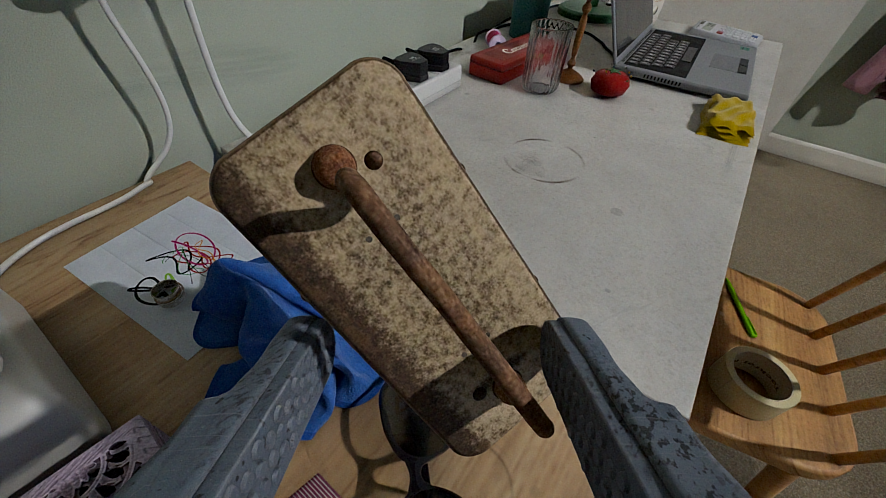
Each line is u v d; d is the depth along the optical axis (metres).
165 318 0.308
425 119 0.086
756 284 0.737
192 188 0.429
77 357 0.282
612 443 0.062
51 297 0.319
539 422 0.080
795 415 0.559
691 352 0.303
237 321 0.272
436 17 0.744
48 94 0.353
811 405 0.570
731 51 0.785
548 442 0.252
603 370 0.077
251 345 0.261
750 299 0.710
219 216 0.397
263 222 0.082
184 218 0.393
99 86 0.380
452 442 0.109
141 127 0.426
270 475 0.067
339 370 0.274
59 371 0.235
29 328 0.257
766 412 0.530
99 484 0.190
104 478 0.191
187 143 0.473
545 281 0.350
